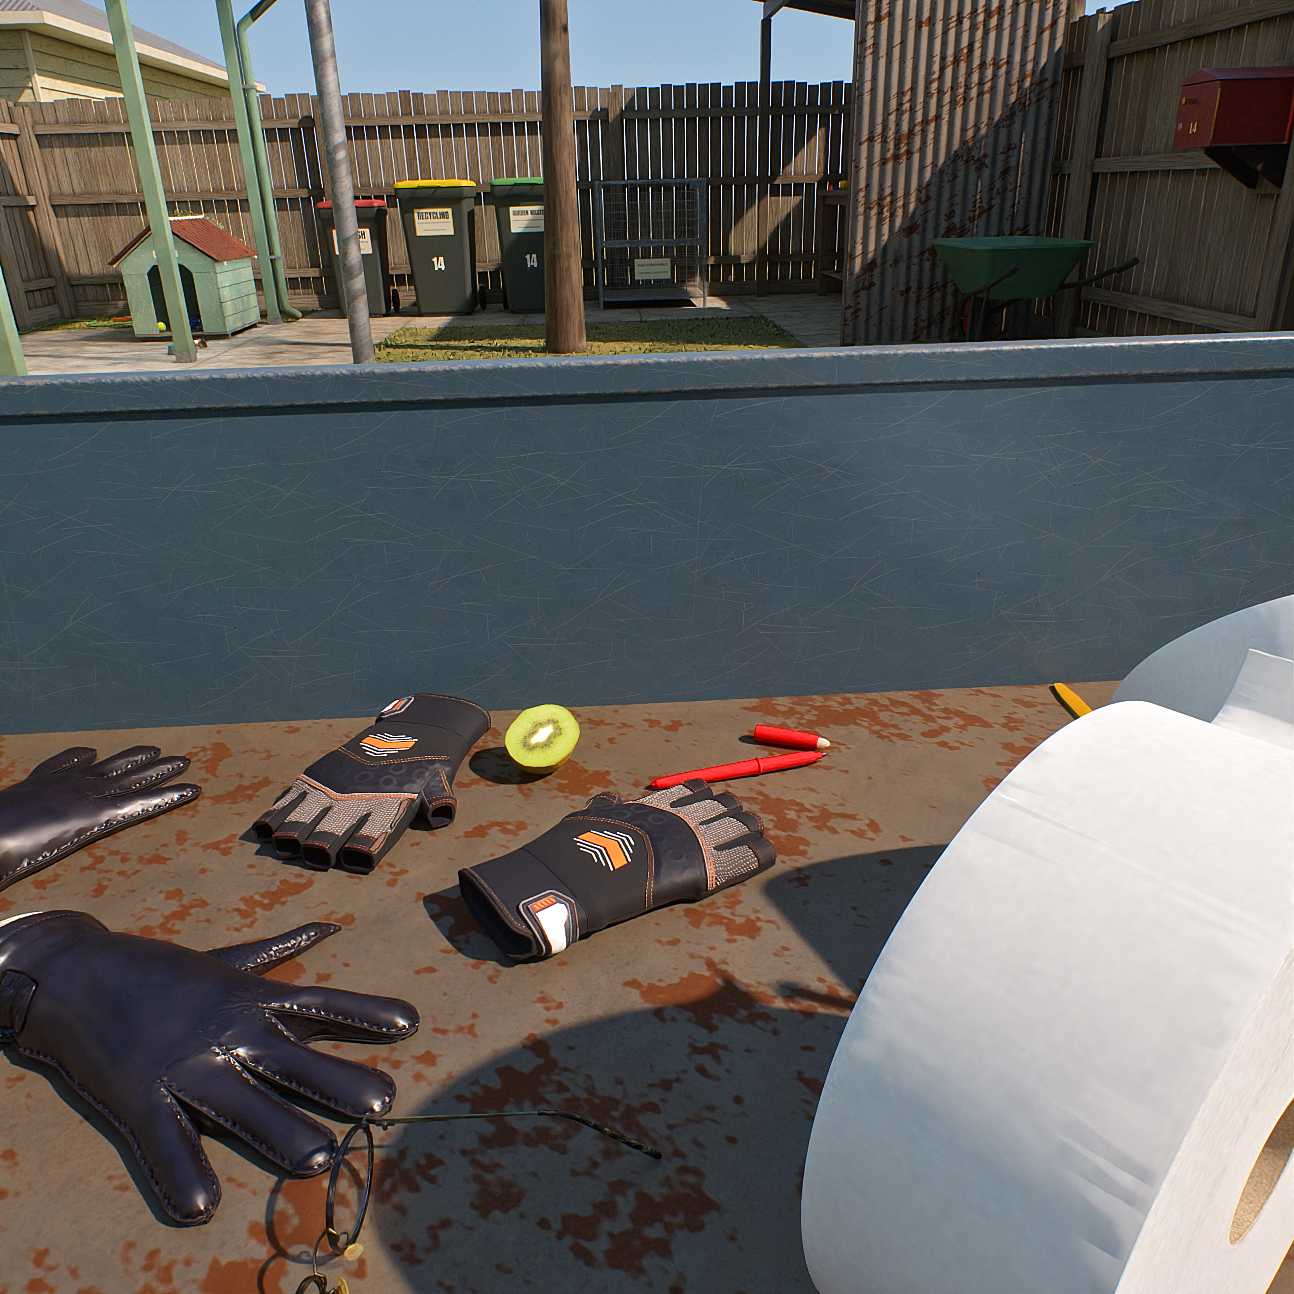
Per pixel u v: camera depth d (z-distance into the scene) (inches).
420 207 322.00
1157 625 36.11
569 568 34.07
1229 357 32.34
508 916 23.69
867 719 34.68
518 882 24.80
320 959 24.44
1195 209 189.52
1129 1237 9.75
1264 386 32.93
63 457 31.73
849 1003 22.67
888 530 34.16
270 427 31.72
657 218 367.47
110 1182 19.01
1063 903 11.48
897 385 32.27
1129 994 10.59
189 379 30.87
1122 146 214.18
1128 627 36.08
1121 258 216.56
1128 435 33.32
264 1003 21.60
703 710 35.59
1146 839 11.70
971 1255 10.84
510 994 23.20
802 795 30.46
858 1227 12.04
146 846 28.94
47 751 34.15
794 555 34.33
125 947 22.54
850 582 34.82
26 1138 19.96
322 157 349.56
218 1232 18.03
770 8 325.87
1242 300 177.12
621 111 351.66
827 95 354.85
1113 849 11.73
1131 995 10.58
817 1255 12.96
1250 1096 11.09
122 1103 19.75
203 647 34.47
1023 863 11.99
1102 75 216.26
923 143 232.32
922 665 36.23
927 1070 11.44
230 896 26.75
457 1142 19.61
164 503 32.47
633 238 369.67
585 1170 18.98
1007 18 223.34
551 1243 17.67
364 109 348.79
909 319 247.66
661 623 35.04
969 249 206.27
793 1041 21.71
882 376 31.97
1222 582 35.59
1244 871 11.06
